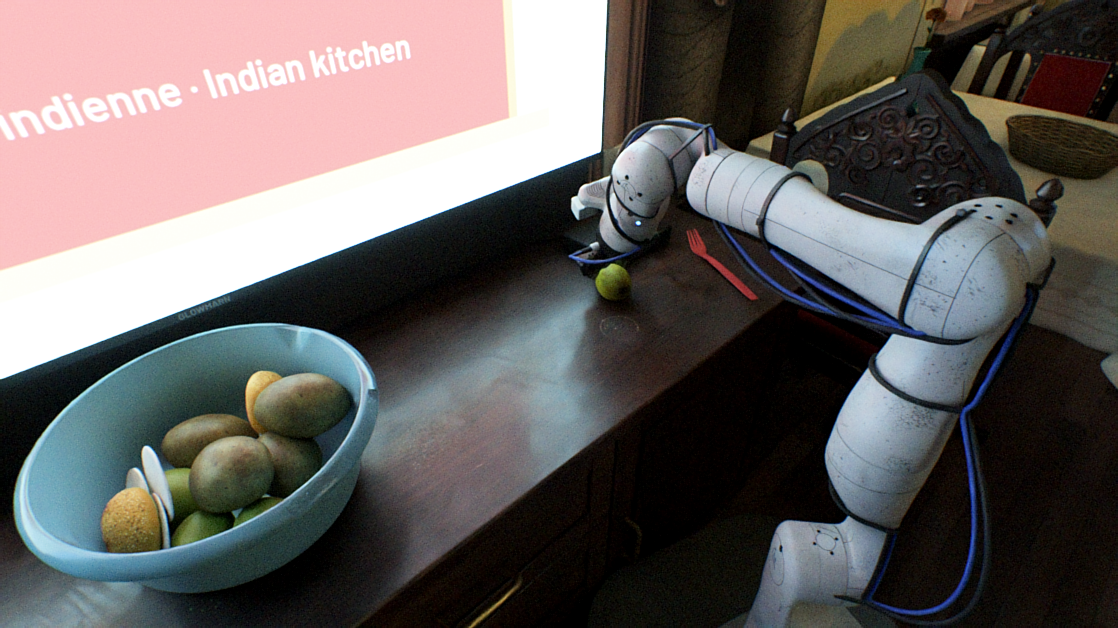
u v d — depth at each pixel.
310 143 0.697
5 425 0.664
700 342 0.879
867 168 0.975
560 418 0.758
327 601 0.570
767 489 1.504
